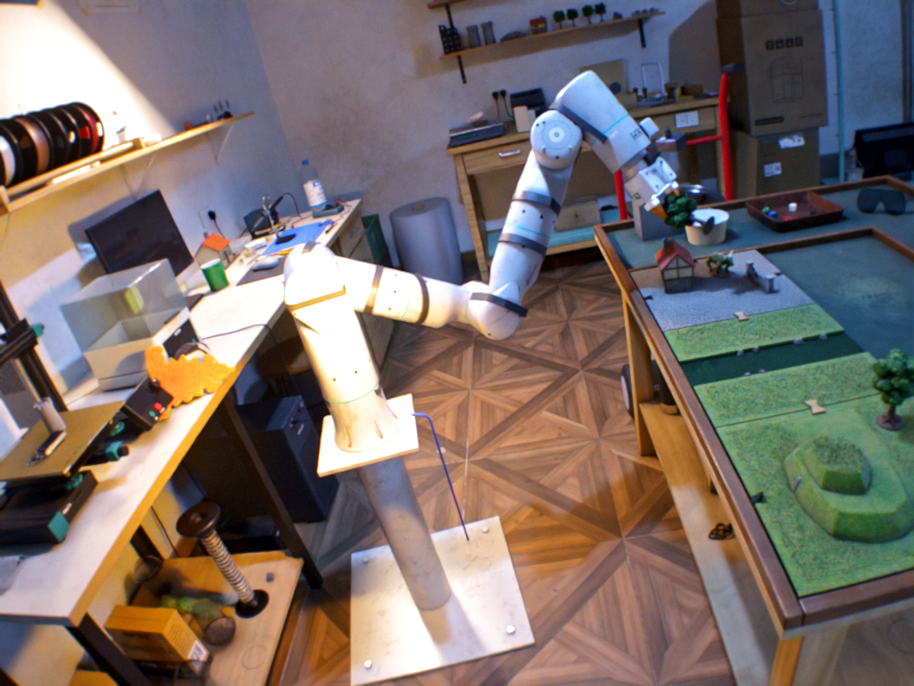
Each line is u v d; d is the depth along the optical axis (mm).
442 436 2288
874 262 1143
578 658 1335
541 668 1335
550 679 1302
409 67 3421
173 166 2322
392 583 1667
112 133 1933
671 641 1310
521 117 2981
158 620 1255
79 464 993
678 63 3329
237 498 1970
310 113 3569
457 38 3196
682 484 1471
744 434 773
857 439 703
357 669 1424
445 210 3477
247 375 2688
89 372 1645
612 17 3229
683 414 894
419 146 3648
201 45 2667
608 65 3033
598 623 1410
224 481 1936
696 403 856
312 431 2001
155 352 1339
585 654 1340
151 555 1703
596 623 1411
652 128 1117
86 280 1723
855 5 3057
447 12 3257
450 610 1538
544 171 1238
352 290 1227
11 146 1235
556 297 3166
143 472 1073
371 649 1473
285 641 1560
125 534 928
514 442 2152
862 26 3112
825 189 1552
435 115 3553
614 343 2605
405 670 1396
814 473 632
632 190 1135
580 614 1447
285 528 1600
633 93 2988
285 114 3574
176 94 2400
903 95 3284
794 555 583
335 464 1249
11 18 1442
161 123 2262
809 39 2809
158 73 2268
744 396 844
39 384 1156
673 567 1502
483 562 1666
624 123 1088
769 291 1093
